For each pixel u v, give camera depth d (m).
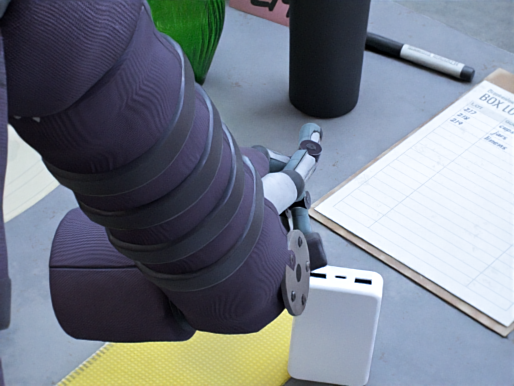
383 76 1.384
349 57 1.280
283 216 0.973
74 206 1.217
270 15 1.456
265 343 1.087
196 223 0.594
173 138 0.541
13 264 1.157
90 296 0.699
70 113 0.497
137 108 0.516
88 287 0.698
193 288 0.634
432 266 1.160
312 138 0.936
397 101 1.351
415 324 1.113
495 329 1.107
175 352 1.078
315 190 1.242
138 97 0.514
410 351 1.090
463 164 1.268
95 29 0.460
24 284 1.138
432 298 1.137
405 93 1.362
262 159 0.882
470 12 2.841
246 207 0.620
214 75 1.378
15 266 1.155
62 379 1.053
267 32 1.441
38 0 0.424
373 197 1.228
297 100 1.325
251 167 0.642
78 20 0.449
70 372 1.064
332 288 0.984
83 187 0.546
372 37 1.413
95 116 0.503
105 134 0.515
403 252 1.173
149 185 0.553
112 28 0.477
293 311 0.691
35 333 1.095
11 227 1.193
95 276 0.696
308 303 0.997
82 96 0.494
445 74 1.389
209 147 0.570
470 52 1.421
